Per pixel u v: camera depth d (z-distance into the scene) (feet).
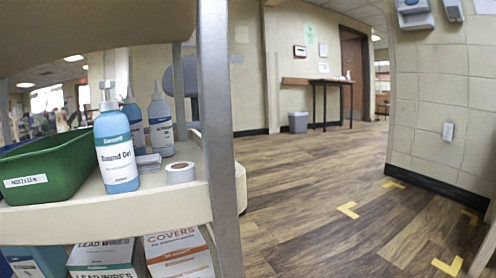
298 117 10.416
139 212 0.662
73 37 1.014
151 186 0.989
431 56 3.037
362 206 3.495
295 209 3.665
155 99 1.398
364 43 13.253
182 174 0.985
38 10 0.483
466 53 2.214
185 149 1.726
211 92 0.658
